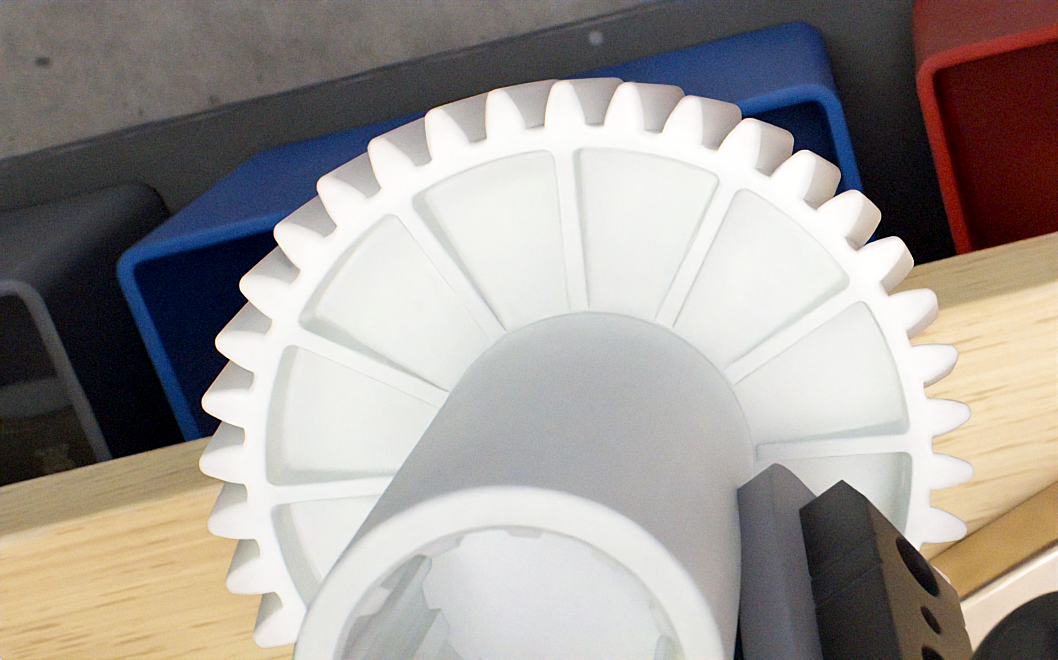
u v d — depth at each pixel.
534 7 1.290
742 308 0.207
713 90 1.008
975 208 1.216
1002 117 1.196
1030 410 0.455
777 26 1.161
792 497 0.175
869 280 0.204
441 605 0.167
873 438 0.208
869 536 0.165
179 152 1.167
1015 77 1.187
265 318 0.203
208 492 0.445
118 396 1.035
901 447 0.208
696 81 1.045
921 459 0.209
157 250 0.967
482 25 1.291
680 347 0.199
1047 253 0.464
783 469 0.178
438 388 0.202
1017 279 0.452
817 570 0.166
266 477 0.202
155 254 0.968
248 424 0.200
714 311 0.206
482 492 0.132
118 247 1.087
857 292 0.205
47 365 1.203
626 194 0.205
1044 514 0.451
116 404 1.030
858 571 0.162
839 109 0.970
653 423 0.163
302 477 0.205
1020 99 1.193
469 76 1.165
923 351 0.207
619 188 0.205
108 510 0.446
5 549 0.445
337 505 0.208
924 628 0.160
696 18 1.164
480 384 0.174
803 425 0.210
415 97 1.167
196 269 1.049
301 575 0.207
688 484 0.154
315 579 0.210
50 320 0.977
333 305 0.205
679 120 0.199
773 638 0.154
